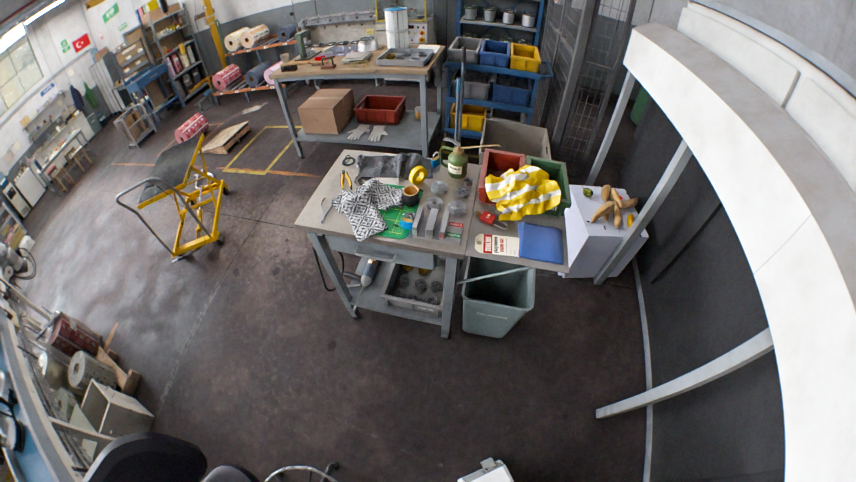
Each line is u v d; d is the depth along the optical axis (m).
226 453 1.133
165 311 1.645
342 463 1.172
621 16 2.512
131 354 1.406
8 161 1.976
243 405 1.316
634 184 1.801
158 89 3.650
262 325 1.624
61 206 2.670
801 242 0.322
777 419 0.374
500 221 0.963
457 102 1.823
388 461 1.188
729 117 0.589
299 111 2.298
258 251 1.972
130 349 1.428
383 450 1.222
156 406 1.221
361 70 1.811
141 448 0.354
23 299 0.934
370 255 1.068
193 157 1.725
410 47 2.100
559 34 1.960
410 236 0.946
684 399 0.893
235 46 3.441
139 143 3.445
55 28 2.030
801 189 0.325
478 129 2.434
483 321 1.403
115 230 2.186
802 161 0.336
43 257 1.964
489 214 0.971
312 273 1.855
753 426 0.464
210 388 1.353
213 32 3.307
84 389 0.896
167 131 3.508
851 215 0.188
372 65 1.841
